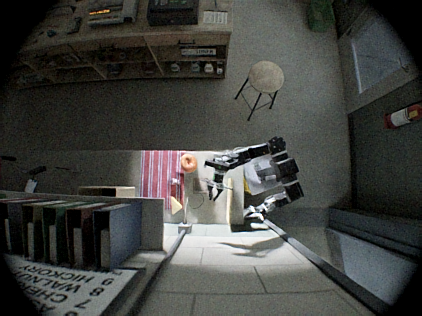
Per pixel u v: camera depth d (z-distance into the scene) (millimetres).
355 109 2269
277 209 2350
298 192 1158
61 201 795
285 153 1188
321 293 522
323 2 2389
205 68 2281
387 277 1358
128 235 750
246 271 689
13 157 1485
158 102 2470
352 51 2244
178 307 470
